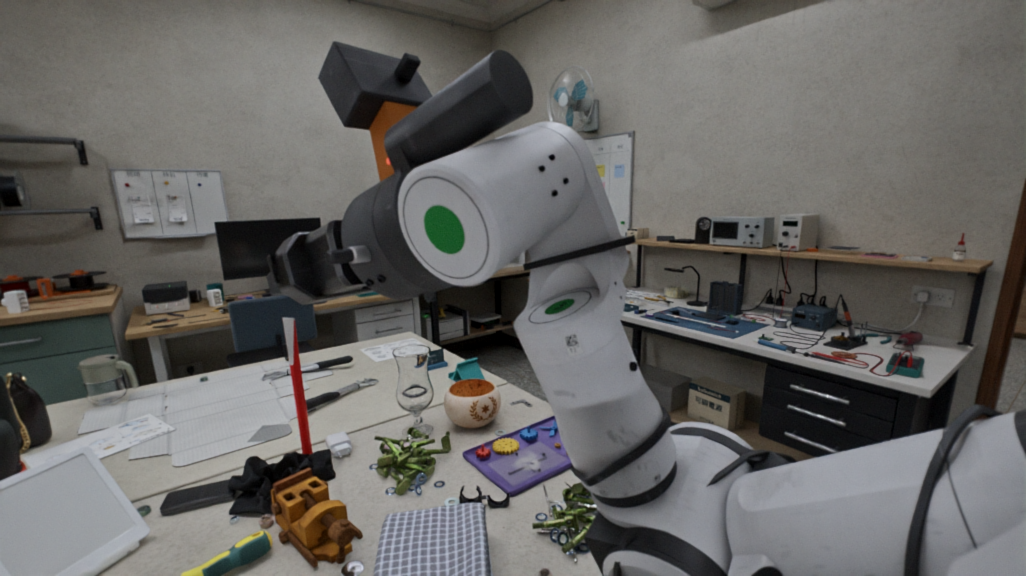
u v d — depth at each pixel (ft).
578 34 9.384
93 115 7.558
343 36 9.613
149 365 8.570
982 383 5.321
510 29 11.048
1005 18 4.772
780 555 0.801
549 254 1.050
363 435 3.285
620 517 0.974
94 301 6.875
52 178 7.396
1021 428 0.623
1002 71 4.845
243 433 3.335
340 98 0.990
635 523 0.944
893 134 5.637
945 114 5.242
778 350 5.221
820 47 6.101
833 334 5.753
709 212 7.707
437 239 0.760
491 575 1.933
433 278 0.958
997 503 0.593
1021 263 4.932
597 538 0.970
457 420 3.240
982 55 4.942
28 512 2.027
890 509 0.687
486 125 0.804
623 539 0.937
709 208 7.696
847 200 6.122
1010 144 4.879
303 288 1.134
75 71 7.349
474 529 1.990
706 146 7.572
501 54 0.767
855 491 0.742
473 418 3.207
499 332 13.111
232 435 3.309
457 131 0.827
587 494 2.406
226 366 9.337
